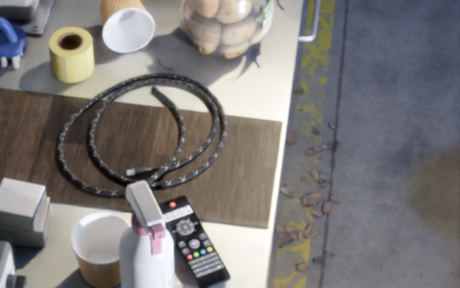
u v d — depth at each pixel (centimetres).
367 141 300.5
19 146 183.0
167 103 190.4
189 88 192.1
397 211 286.0
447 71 317.9
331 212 285.2
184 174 180.3
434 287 271.6
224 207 176.4
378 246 278.9
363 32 326.8
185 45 199.2
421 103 309.8
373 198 288.4
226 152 183.5
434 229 282.7
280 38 201.0
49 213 172.7
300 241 279.3
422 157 297.5
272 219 175.7
